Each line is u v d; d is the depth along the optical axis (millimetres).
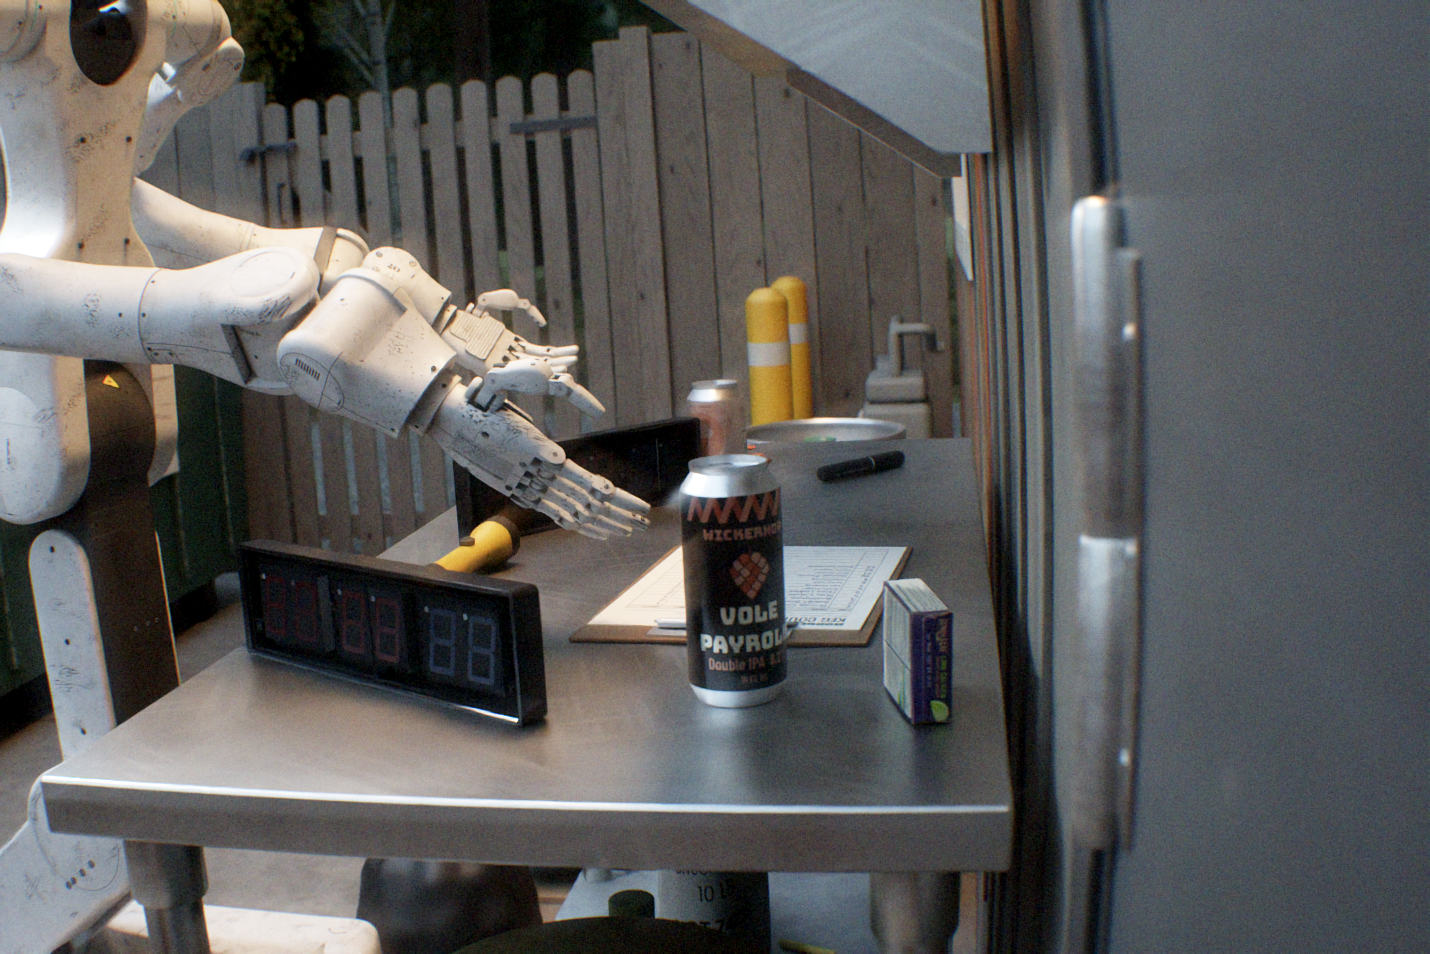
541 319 1952
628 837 854
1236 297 271
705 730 965
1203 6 275
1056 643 882
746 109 4778
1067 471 785
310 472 5396
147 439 1618
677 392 5020
